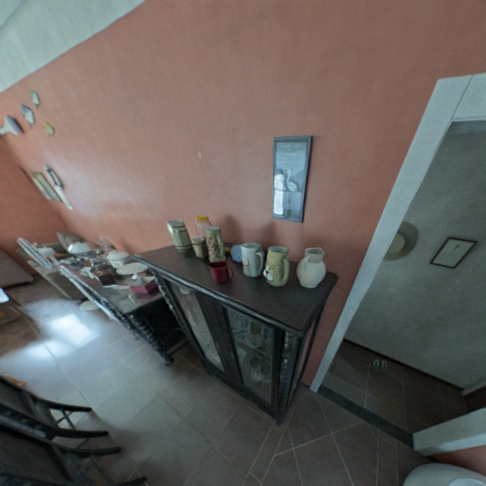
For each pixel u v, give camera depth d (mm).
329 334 1209
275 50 567
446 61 426
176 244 955
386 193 625
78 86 1111
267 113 674
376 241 722
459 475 1076
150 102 910
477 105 433
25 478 620
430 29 414
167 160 1076
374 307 1920
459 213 1182
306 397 1780
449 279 1421
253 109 690
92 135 1324
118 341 2204
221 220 1127
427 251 1391
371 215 687
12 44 1208
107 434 1418
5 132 2128
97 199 1931
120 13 742
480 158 1013
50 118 1493
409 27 426
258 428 1530
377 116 534
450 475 1082
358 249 786
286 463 1351
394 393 1878
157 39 726
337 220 762
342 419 1633
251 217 991
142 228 1765
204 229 800
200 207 1159
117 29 787
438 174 1132
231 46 617
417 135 509
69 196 2340
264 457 1372
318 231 834
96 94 1071
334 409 1702
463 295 1433
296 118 637
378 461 1398
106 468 1263
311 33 509
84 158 1577
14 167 2769
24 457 729
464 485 1031
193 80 744
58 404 1339
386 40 452
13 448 721
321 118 602
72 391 1679
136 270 1708
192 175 1040
